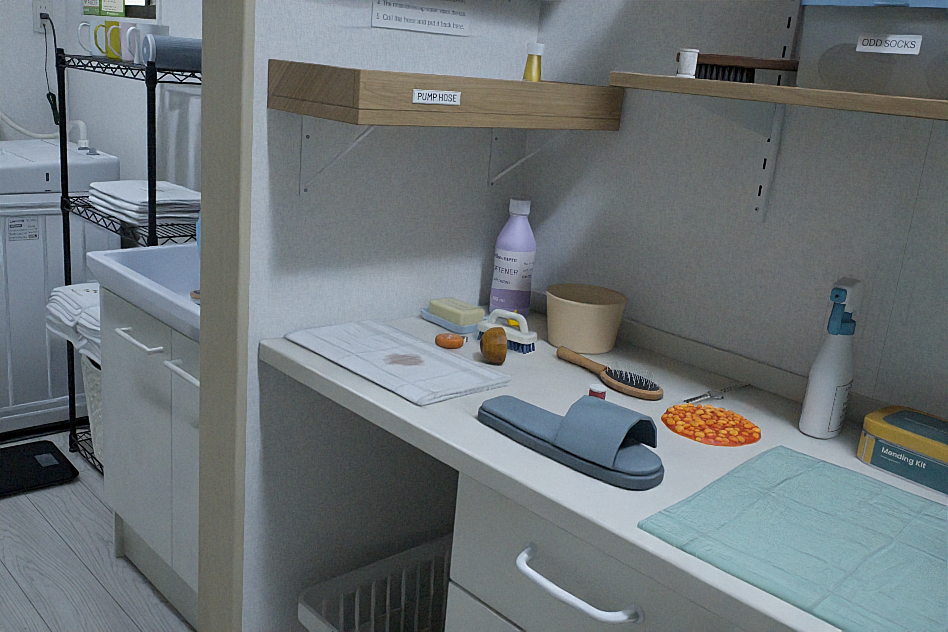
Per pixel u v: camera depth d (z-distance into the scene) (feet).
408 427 3.804
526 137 5.594
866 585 2.807
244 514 4.849
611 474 3.354
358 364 4.332
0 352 9.170
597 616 3.050
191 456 6.115
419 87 3.999
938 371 3.975
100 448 8.673
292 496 5.065
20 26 10.498
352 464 5.310
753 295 4.590
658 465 3.384
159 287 6.051
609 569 3.163
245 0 4.106
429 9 4.831
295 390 4.891
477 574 3.693
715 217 4.695
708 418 4.031
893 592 2.781
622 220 5.135
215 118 4.424
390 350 4.567
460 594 3.790
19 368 9.339
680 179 4.822
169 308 5.855
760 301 4.565
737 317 4.672
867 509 3.324
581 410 3.490
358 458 5.330
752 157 4.501
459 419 3.854
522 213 5.310
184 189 8.486
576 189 5.355
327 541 5.332
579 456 3.445
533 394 4.226
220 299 4.615
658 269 4.996
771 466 3.612
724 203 4.647
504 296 5.388
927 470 3.561
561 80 5.337
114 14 10.096
